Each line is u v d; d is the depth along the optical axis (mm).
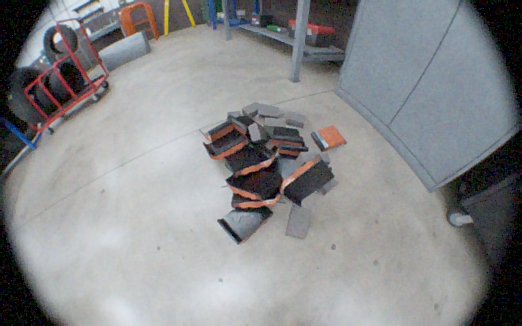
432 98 398
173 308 324
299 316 328
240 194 499
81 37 1818
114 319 249
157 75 1238
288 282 394
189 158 655
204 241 466
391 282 348
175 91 999
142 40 1720
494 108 163
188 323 302
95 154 679
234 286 387
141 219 491
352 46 651
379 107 690
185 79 1105
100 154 678
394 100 586
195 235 476
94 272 332
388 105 631
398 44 425
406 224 464
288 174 542
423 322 218
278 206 540
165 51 1819
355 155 665
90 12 1483
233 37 1937
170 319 300
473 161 288
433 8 204
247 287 387
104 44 2421
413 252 393
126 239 437
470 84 224
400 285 333
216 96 922
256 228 461
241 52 1437
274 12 1588
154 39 2958
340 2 824
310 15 1174
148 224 483
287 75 1090
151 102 942
